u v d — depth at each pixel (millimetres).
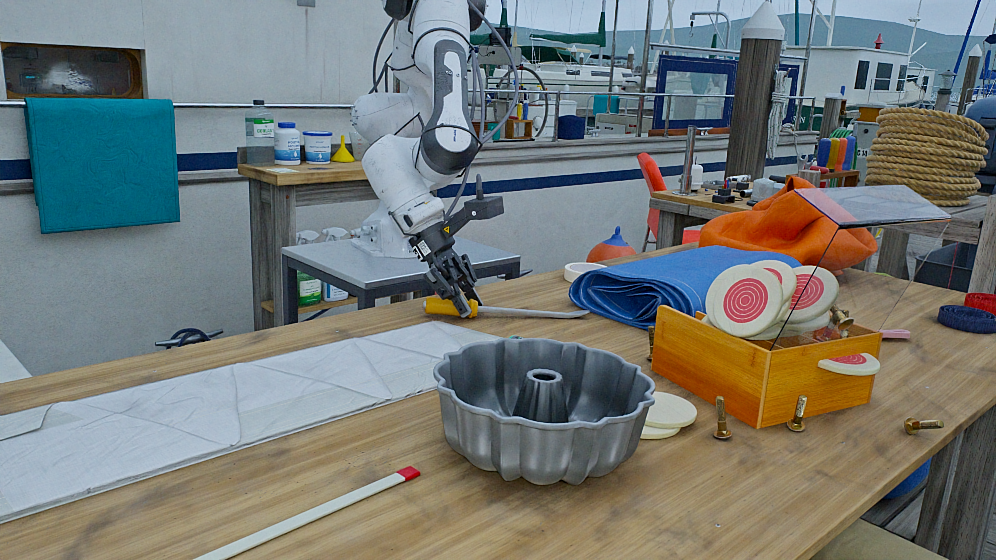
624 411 982
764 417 1037
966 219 1813
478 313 1454
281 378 1095
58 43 2700
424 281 1777
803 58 6538
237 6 3092
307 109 3401
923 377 1251
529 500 835
